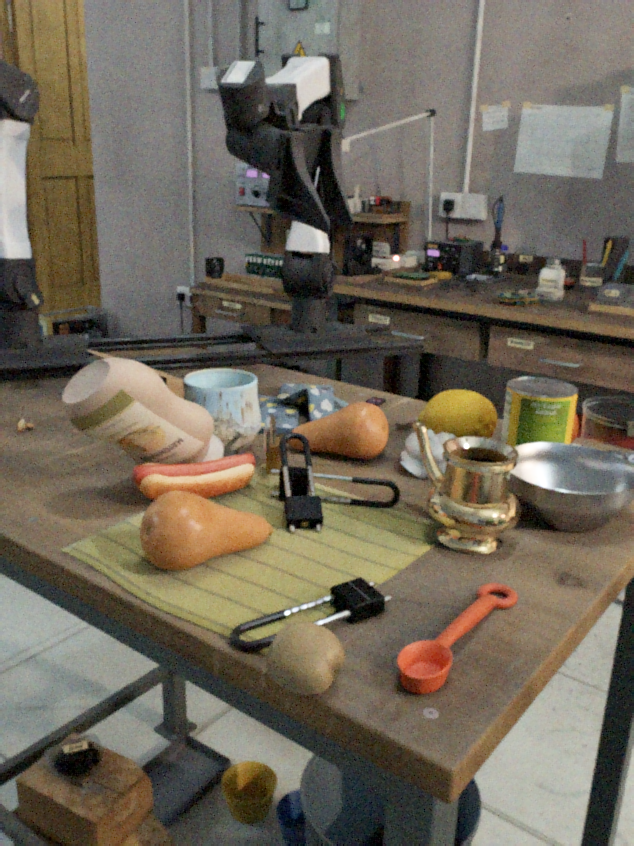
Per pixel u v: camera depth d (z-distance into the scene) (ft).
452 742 1.613
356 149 10.417
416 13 9.463
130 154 13.035
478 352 7.465
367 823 4.381
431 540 2.437
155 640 2.048
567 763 5.385
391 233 10.311
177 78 12.009
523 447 2.773
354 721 1.673
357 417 2.960
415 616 2.046
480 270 9.311
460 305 7.268
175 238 12.875
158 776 5.162
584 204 8.818
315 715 1.742
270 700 1.823
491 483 2.297
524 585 2.208
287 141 3.116
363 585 2.076
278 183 3.210
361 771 1.821
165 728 5.570
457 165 9.616
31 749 4.588
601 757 3.490
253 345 12.401
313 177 3.423
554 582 2.228
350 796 4.299
